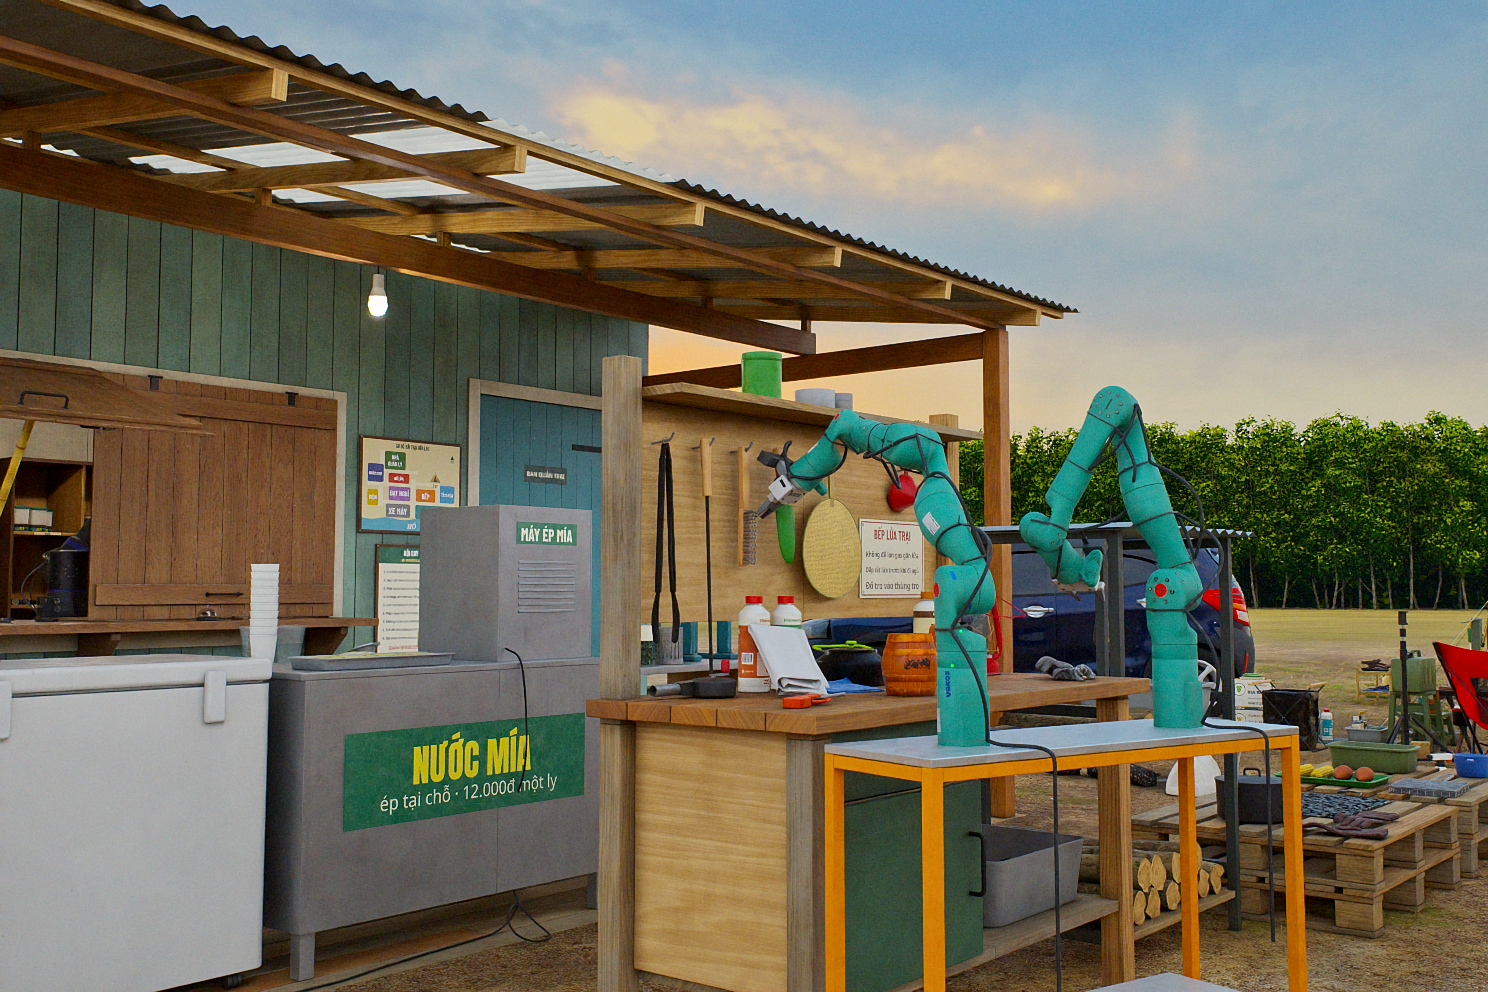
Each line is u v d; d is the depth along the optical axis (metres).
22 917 3.457
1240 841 4.723
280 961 4.167
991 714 6.815
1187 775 3.214
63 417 4.867
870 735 2.861
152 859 3.709
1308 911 4.785
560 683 4.731
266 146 5.019
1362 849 4.490
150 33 3.462
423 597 4.878
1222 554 2.998
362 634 6.872
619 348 8.319
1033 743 2.671
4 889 3.428
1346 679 17.296
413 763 4.258
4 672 3.451
